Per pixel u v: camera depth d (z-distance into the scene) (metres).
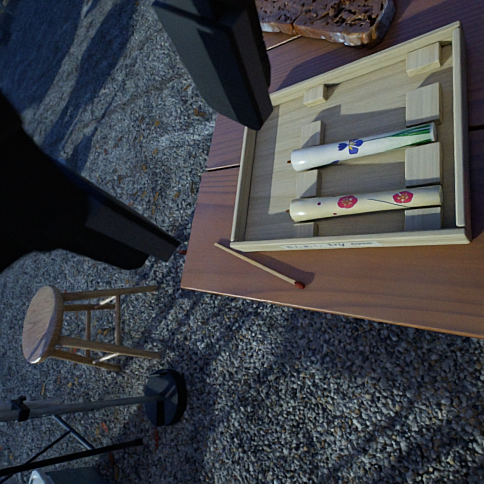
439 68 0.230
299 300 0.261
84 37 3.280
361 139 0.239
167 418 1.322
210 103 0.107
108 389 1.694
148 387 1.434
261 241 0.272
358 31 0.267
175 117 1.907
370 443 0.906
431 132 0.212
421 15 0.254
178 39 0.084
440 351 0.855
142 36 2.437
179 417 1.330
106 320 1.851
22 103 4.220
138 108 2.211
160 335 1.544
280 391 1.108
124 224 0.074
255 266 0.296
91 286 2.044
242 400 1.193
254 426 1.134
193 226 0.361
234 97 0.093
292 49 0.331
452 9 0.240
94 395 1.759
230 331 1.295
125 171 2.112
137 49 2.453
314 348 1.073
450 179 0.209
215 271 0.325
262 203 0.300
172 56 2.091
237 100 0.094
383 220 0.229
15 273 2.922
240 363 1.230
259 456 1.096
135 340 1.654
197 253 0.347
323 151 0.254
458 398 0.812
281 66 0.335
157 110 2.045
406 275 0.217
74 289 2.181
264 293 0.283
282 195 0.288
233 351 1.267
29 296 2.611
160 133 1.965
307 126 0.279
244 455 1.130
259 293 0.286
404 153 0.231
